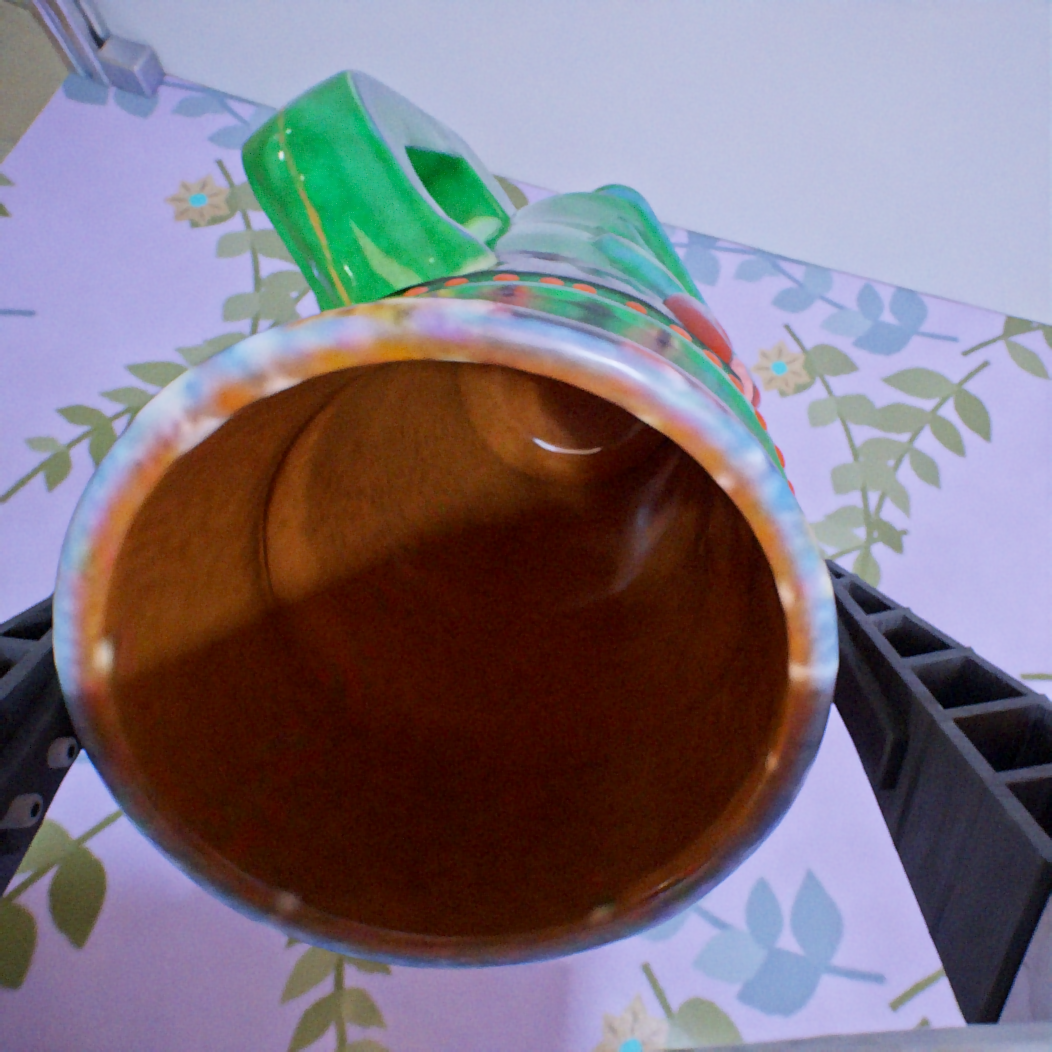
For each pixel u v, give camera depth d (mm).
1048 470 445
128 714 88
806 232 464
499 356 74
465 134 465
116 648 86
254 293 439
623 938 98
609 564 183
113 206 450
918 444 444
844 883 357
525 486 233
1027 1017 70
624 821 110
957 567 418
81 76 478
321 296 137
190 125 476
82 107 472
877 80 380
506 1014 327
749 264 479
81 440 399
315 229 129
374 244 129
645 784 115
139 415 76
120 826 339
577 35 397
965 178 412
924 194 425
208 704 100
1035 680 400
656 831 105
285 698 114
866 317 473
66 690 85
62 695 86
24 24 805
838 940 348
